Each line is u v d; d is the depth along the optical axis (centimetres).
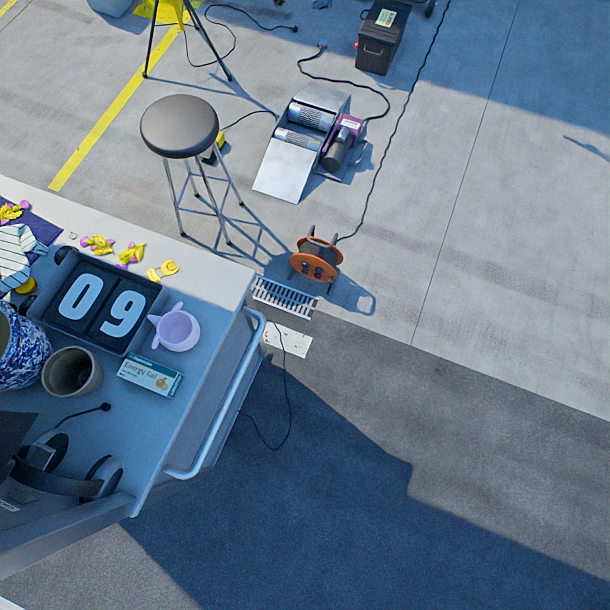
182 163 232.3
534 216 223.0
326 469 174.2
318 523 166.6
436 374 190.0
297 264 190.7
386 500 170.1
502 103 253.3
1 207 103.0
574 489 172.9
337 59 265.1
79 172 228.8
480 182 230.8
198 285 96.5
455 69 263.5
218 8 281.4
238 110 247.6
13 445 53.7
